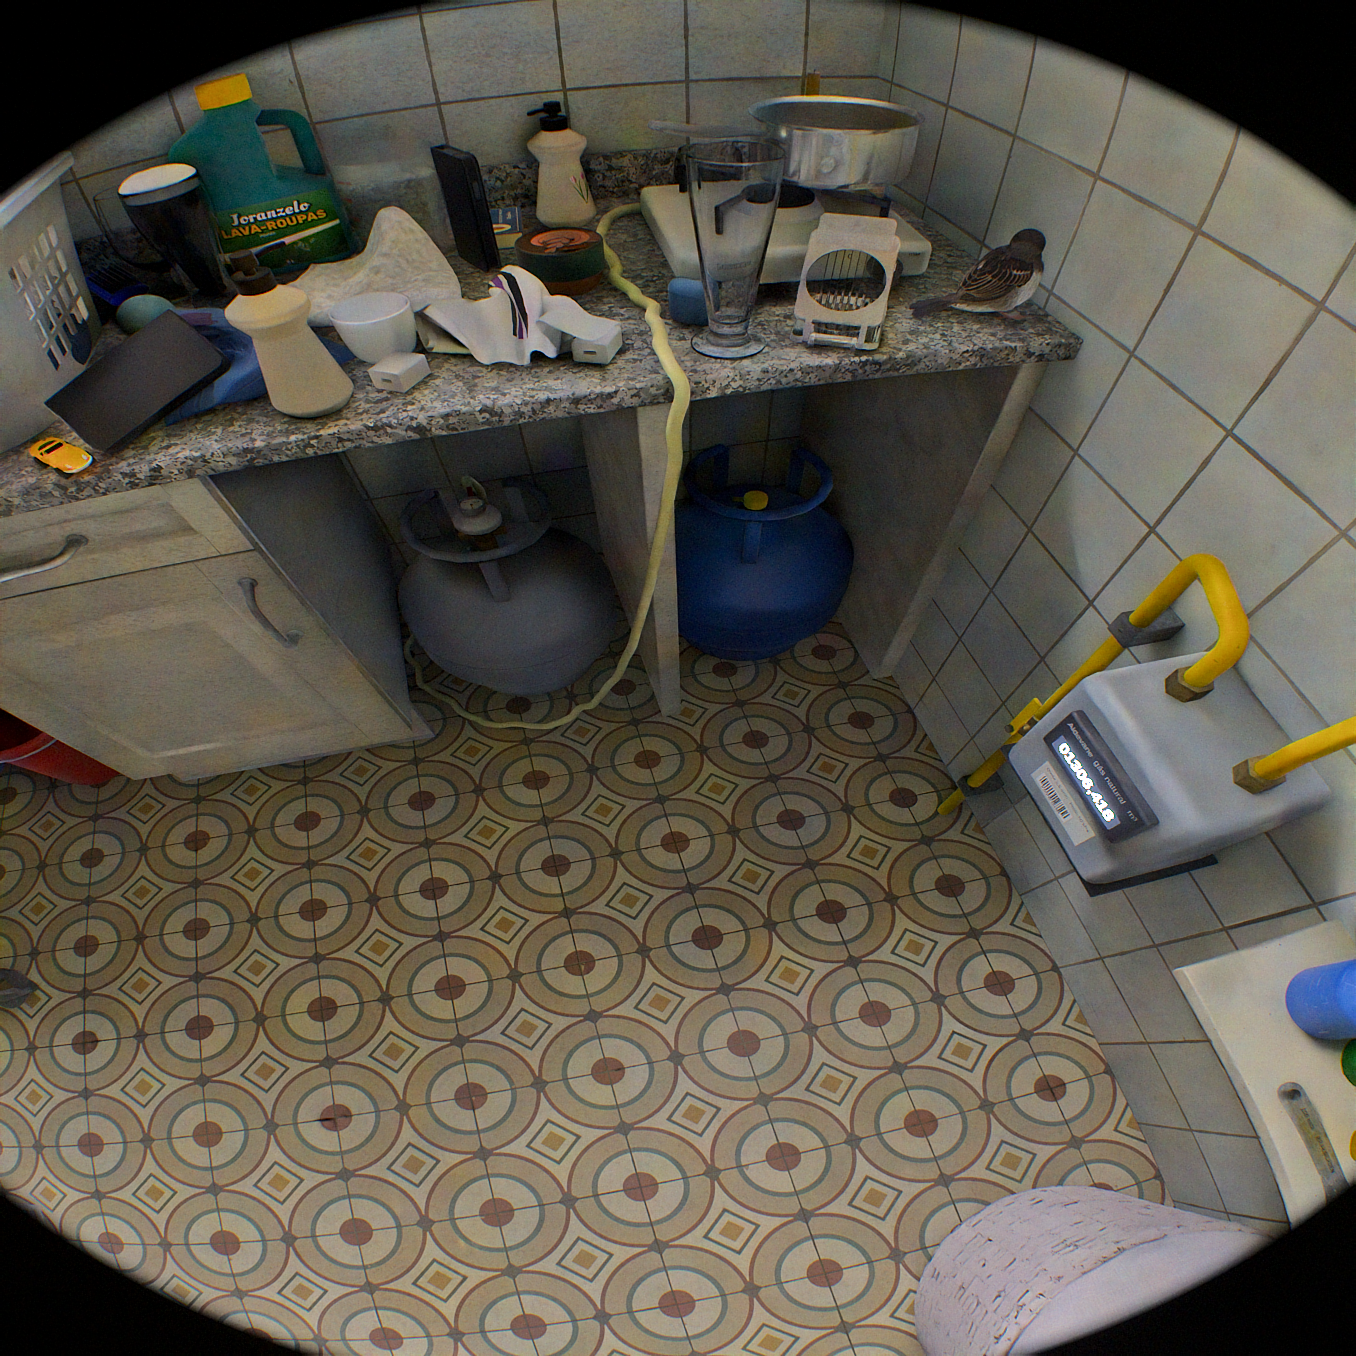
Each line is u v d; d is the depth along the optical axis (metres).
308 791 1.392
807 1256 0.946
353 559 1.226
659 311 0.746
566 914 1.249
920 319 0.757
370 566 1.332
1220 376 0.600
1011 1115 1.048
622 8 0.730
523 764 1.416
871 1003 1.155
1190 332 0.611
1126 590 0.808
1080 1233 0.747
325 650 1.019
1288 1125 0.527
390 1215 0.983
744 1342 0.874
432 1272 0.936
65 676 0.942
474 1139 1.048
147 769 1.221
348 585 1.152
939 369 0.741
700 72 0.835
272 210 0.785
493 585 1.169
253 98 0.743
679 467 0.759
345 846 1.327
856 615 1.502
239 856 1.318
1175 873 0.767
